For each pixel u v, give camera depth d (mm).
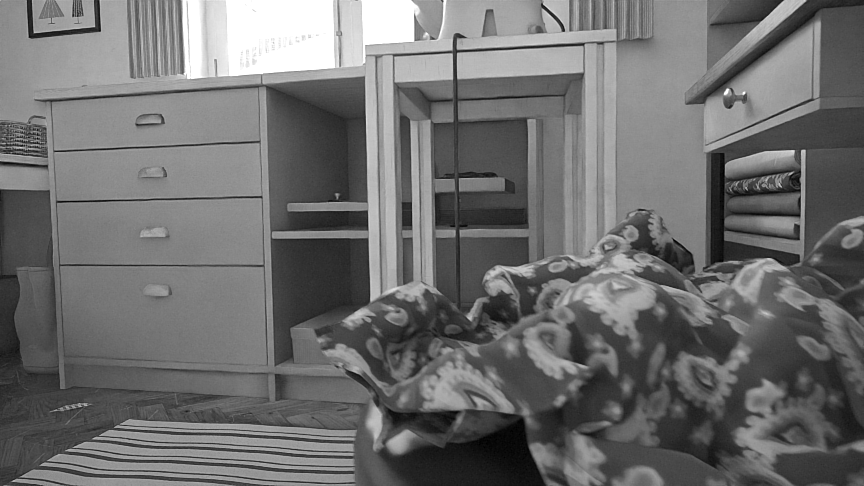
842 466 118
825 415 141
